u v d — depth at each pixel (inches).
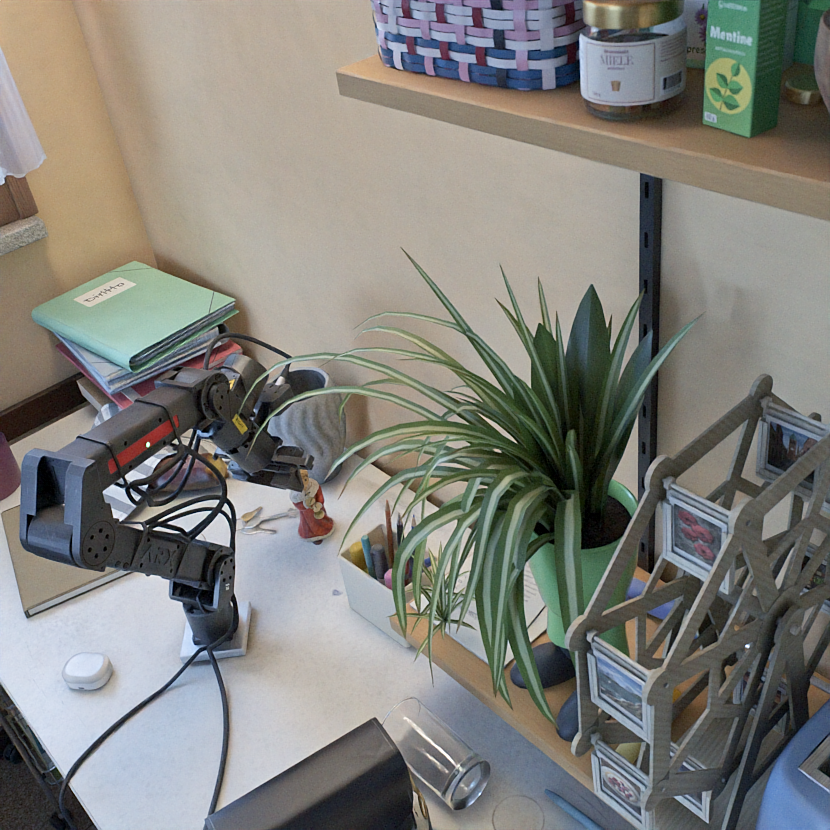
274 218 57.65
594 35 24.95
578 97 24.24
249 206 59.39
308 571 55.16
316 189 52.36
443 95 25.80
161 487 46.10
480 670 41.77
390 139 45.12
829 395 33.03
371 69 28.50
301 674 49.21
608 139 22.13
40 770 74.12
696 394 37.85
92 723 48.44
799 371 33.51
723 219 32.90
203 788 44.58
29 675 51.56
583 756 37.77
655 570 28.52
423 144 43.42
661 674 24.75
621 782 29.39
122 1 59.25
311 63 47.06
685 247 34.74
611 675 26.79
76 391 75.23
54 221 69.69
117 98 66.83
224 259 66.04
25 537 40.26
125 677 50.58
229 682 49.40
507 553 30.81
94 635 53.31
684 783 29.19
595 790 30.99
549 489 32.63
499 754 43.99
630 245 36.74
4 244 65.94
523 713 39.72
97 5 62.20
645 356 31.14
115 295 69.04
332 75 46.21
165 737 47.16
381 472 61.53
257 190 57.60
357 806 38.01
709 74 20.99
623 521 34.80
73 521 39.05
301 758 45.19
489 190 41.47
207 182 62.30
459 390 51.04
